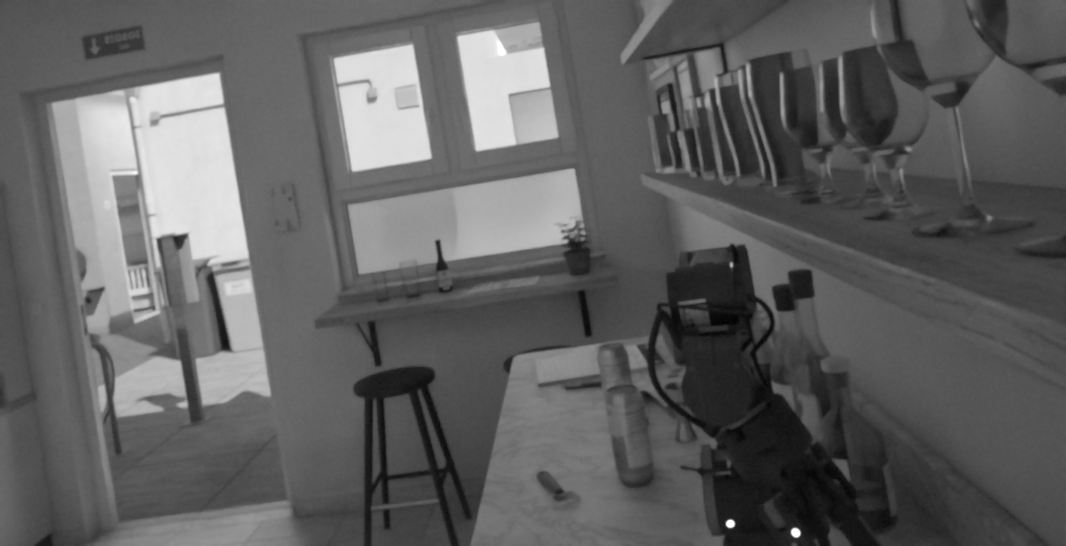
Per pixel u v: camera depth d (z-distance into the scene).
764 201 0.941
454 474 3.349
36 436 3.783
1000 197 0.677
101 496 3.895
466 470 3.616
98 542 3.772
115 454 5.114
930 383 1.020
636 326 3.542
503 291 3.282
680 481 1.261
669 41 1.641
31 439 3.748
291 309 3.695
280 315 3.700
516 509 1.258
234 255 7.863
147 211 8.483
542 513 1.229
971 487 0.932
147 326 10.688
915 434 1.098
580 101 3.568
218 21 3.728
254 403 5.828
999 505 0.888
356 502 3.657
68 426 3.801
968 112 0.815
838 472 0.778
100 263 10.655
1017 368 0.802
